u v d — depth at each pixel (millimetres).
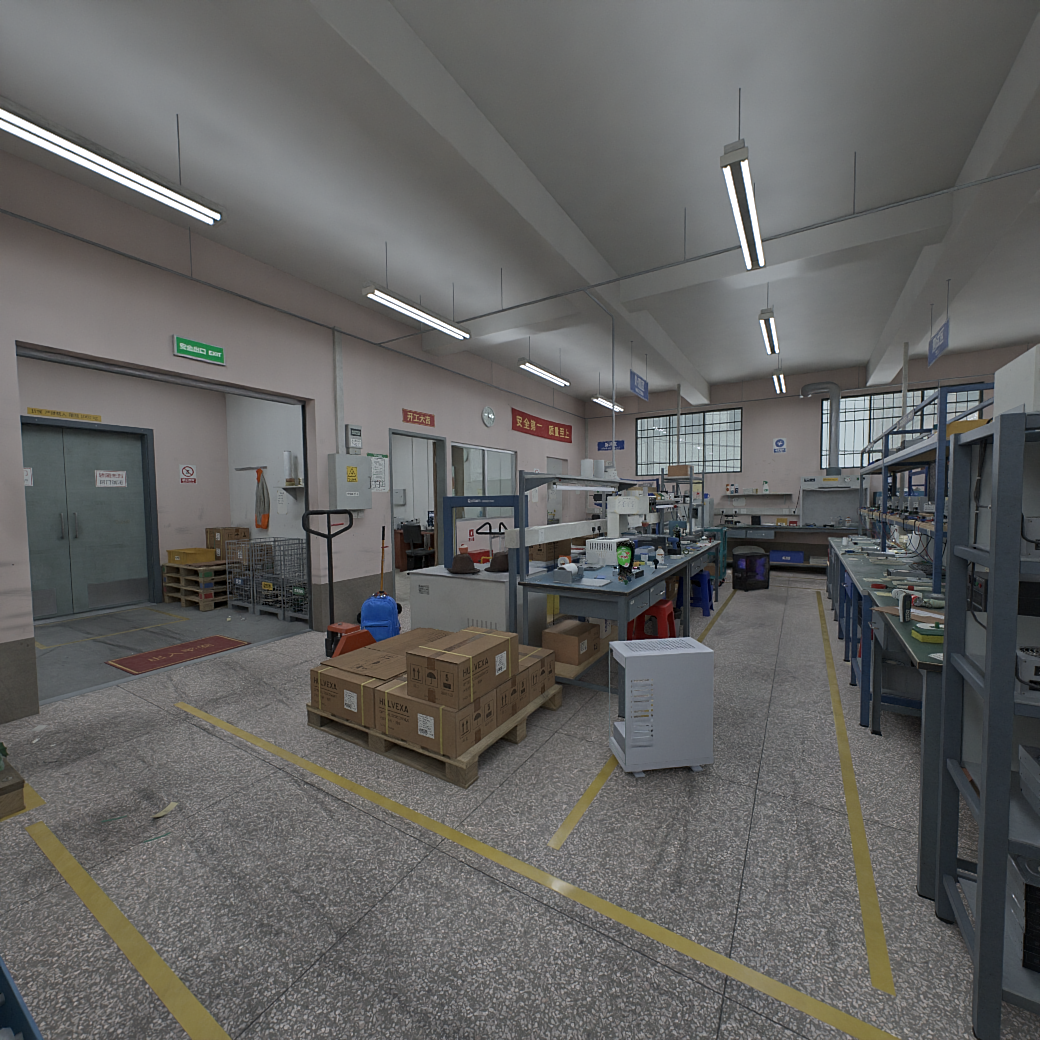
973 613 1310
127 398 5737
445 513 3733
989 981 1077
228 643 4241
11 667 2774
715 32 2078
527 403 7910
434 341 5592
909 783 2078
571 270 3542
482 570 3621
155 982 1252
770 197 3229
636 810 1920
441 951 1330
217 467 6631
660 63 2223
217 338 3723
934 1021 1138
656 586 3233
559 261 3406
